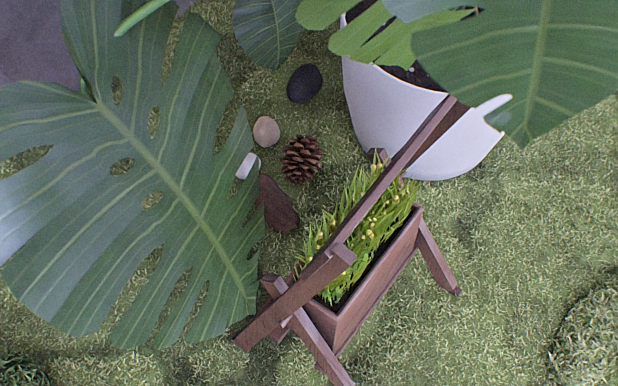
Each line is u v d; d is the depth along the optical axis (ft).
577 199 4.188
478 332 3.786
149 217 2.524
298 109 4.470
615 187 4.234
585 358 3.641
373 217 3.217
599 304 3.822
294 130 4.397
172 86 2.588
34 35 7.578
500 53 1.844
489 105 3.635
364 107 3.904
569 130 4.427
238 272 2.974
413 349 3.748
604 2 1.777
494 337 3.791
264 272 3.947
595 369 3.662
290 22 3.701
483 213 4.148
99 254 2.416
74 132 2.324
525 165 4.311
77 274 2.390
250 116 4.426
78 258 2.379
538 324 3.834
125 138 2.449
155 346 2.712
